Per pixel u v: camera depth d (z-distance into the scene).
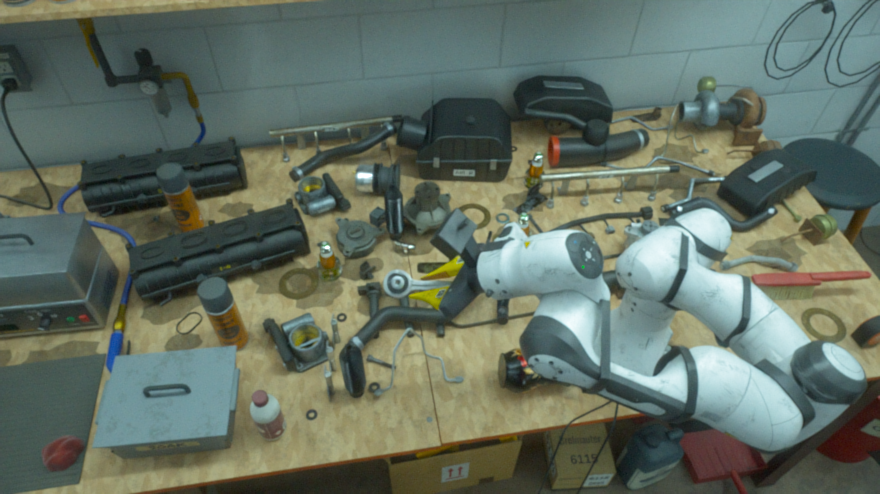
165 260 1.445
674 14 1.805
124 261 1.589
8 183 1.775
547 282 0.872
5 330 1.403
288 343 1.414
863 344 1.423
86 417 1.307
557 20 1.758
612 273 1.496
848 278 1.483
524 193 1.762
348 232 1.589
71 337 1.439
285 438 1.283
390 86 1.835
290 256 1.572
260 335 1.446
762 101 1.860
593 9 1.750
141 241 1.634
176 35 1.611
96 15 1.276
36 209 1.708
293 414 1.318
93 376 1.369
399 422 1.307
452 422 1.308
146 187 1.656
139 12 1.285
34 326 1.407
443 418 1.314
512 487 2.039
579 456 1.960
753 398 0.871
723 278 1.085
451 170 1.759
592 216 1.683
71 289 1.327
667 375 0.878
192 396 1.231
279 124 1.874
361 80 1.803
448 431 1.295
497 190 1.769
